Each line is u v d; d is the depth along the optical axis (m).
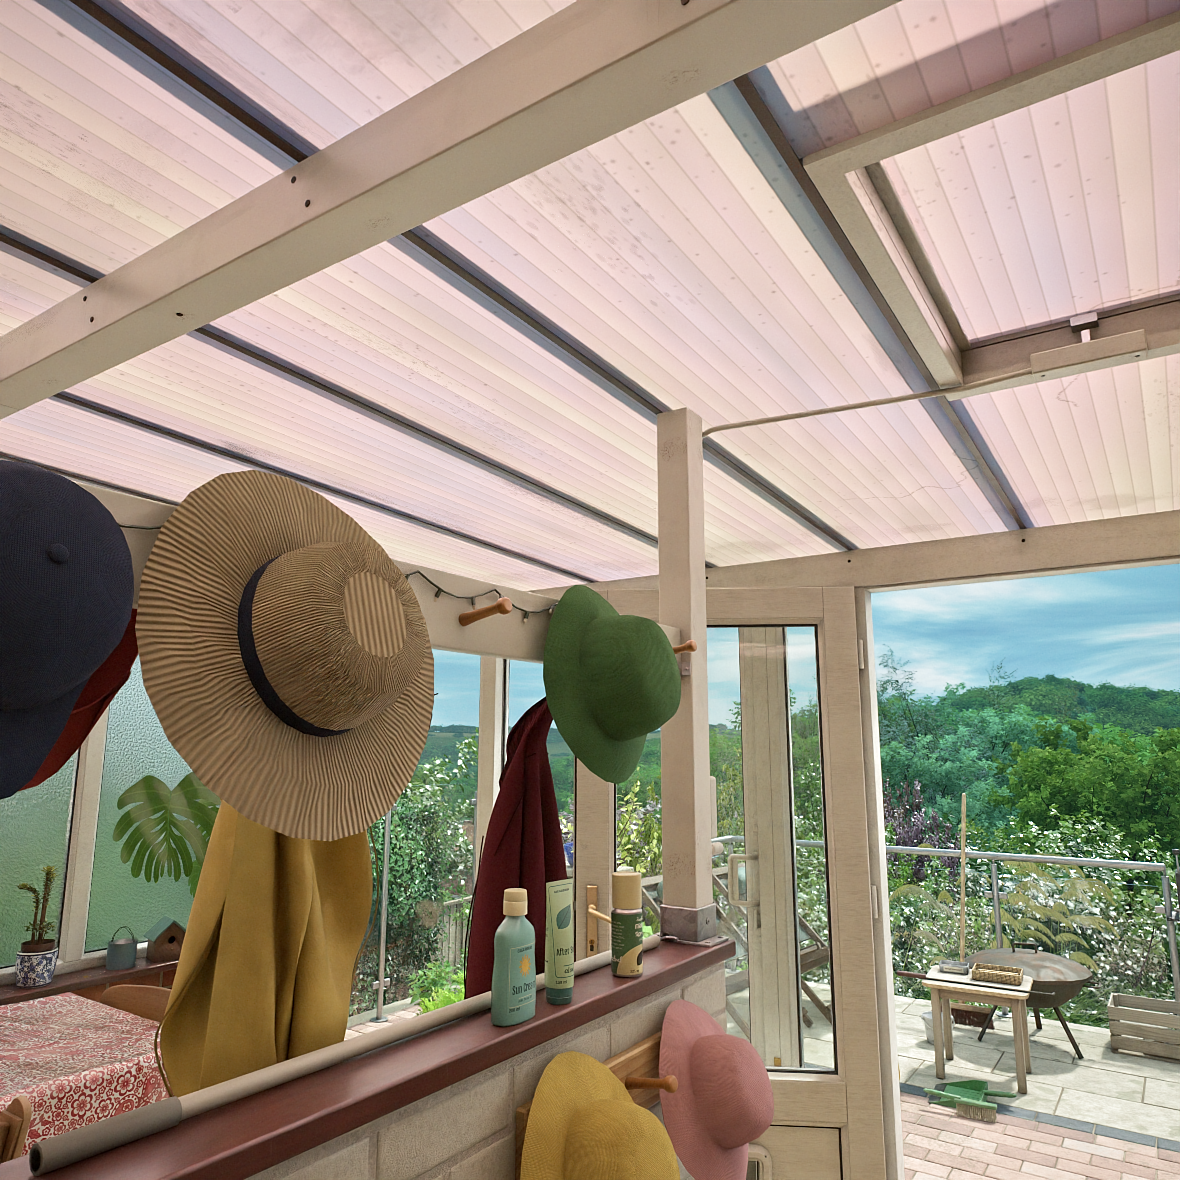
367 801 0.874
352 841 1.087
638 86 0.804
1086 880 10.057
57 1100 1.911
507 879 1.339
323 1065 0.926
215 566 0.808
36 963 3.210
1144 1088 3.900
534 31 0.843
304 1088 0.884
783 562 2.878
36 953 3.215
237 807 0.750
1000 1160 3.200
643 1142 1.053
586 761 1.239
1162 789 12.557
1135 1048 4.296
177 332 1.286
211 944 0.972
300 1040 0.987
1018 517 2.395
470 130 0.874
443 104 0.905
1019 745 19.973
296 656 0.778
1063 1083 3.947
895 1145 2.435
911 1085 3.912
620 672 1.233
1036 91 0.917
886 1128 2.454
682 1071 1.291
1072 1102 3.732
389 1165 0.904
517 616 1.240
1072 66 0.884
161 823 3.565
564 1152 1.044
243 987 0.960
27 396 1.523
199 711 0.754
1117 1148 3.303
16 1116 1.732
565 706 1.232
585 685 1.253
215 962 1.016
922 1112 3.621
